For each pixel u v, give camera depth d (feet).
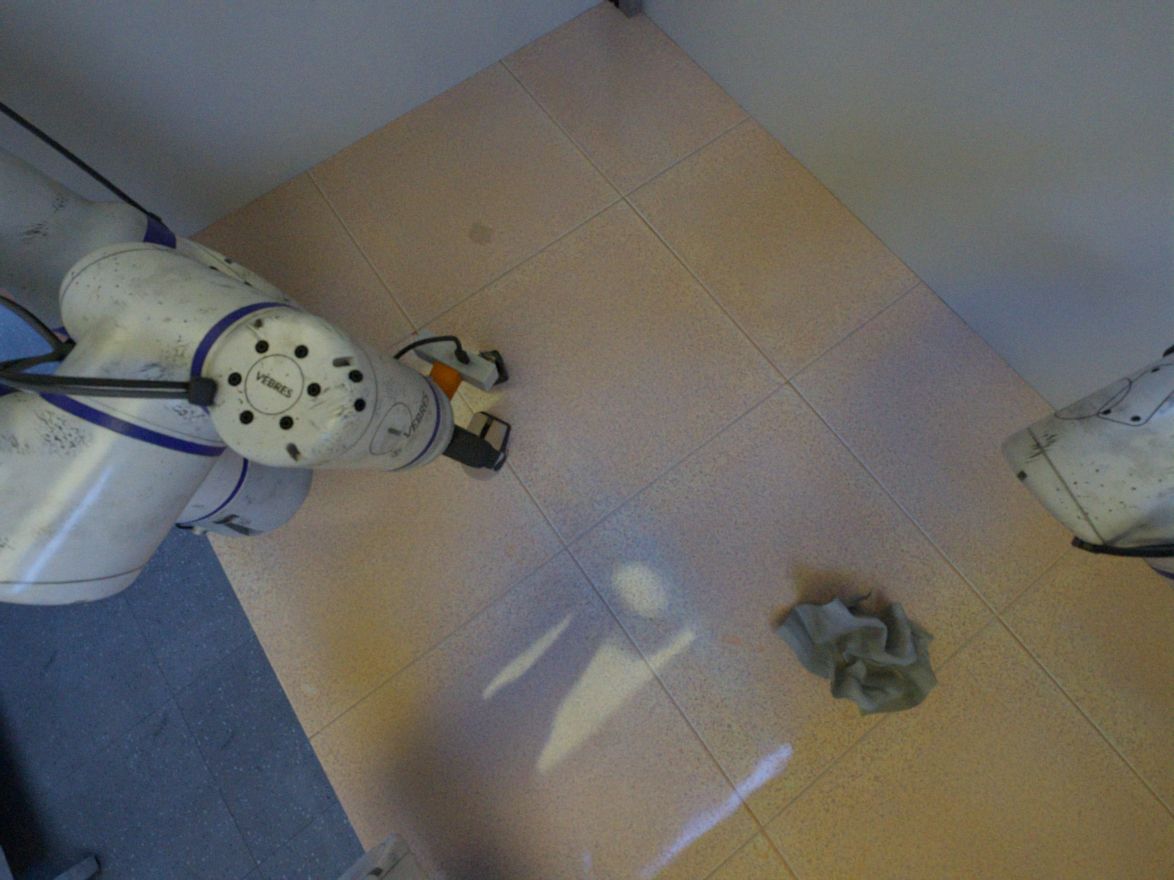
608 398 2.396
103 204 1.394
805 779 1.961
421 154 2.803
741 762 1.982
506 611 2.152
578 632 2.123
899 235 2.473
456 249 2.634
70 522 0.837
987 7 1.647
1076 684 2.026
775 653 2.084
